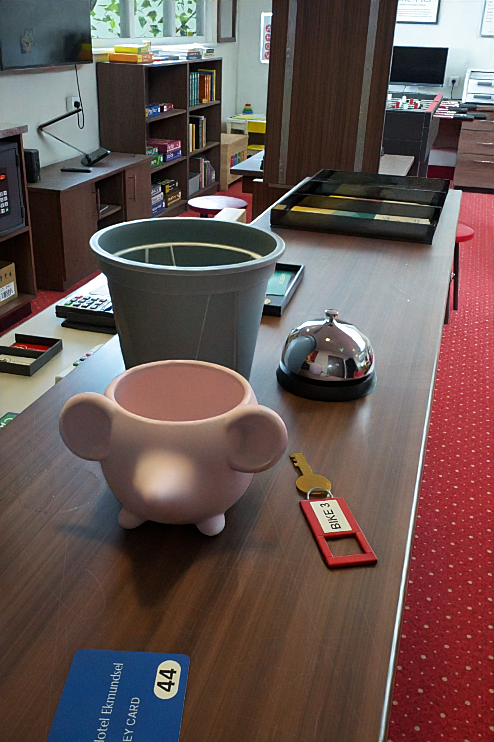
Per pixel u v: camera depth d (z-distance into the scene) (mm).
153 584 395
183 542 427
